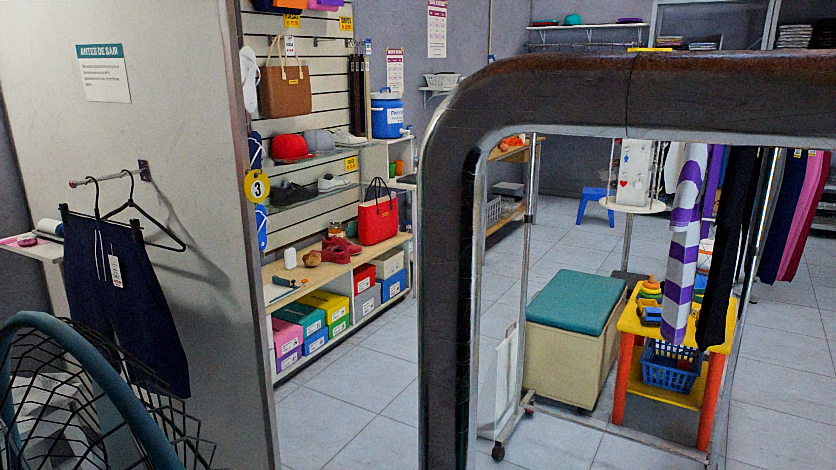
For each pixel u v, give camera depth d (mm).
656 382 2334
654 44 5259
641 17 5312
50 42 1566
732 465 2120
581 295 2578
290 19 2818
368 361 2863
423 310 208
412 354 2928
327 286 3093
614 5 5401
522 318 2132
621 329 2204
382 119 3432
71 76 1560
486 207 4049
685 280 1623
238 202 1349
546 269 4086
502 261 4252
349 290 3016
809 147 139
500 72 170
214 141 1333
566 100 159
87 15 1448
